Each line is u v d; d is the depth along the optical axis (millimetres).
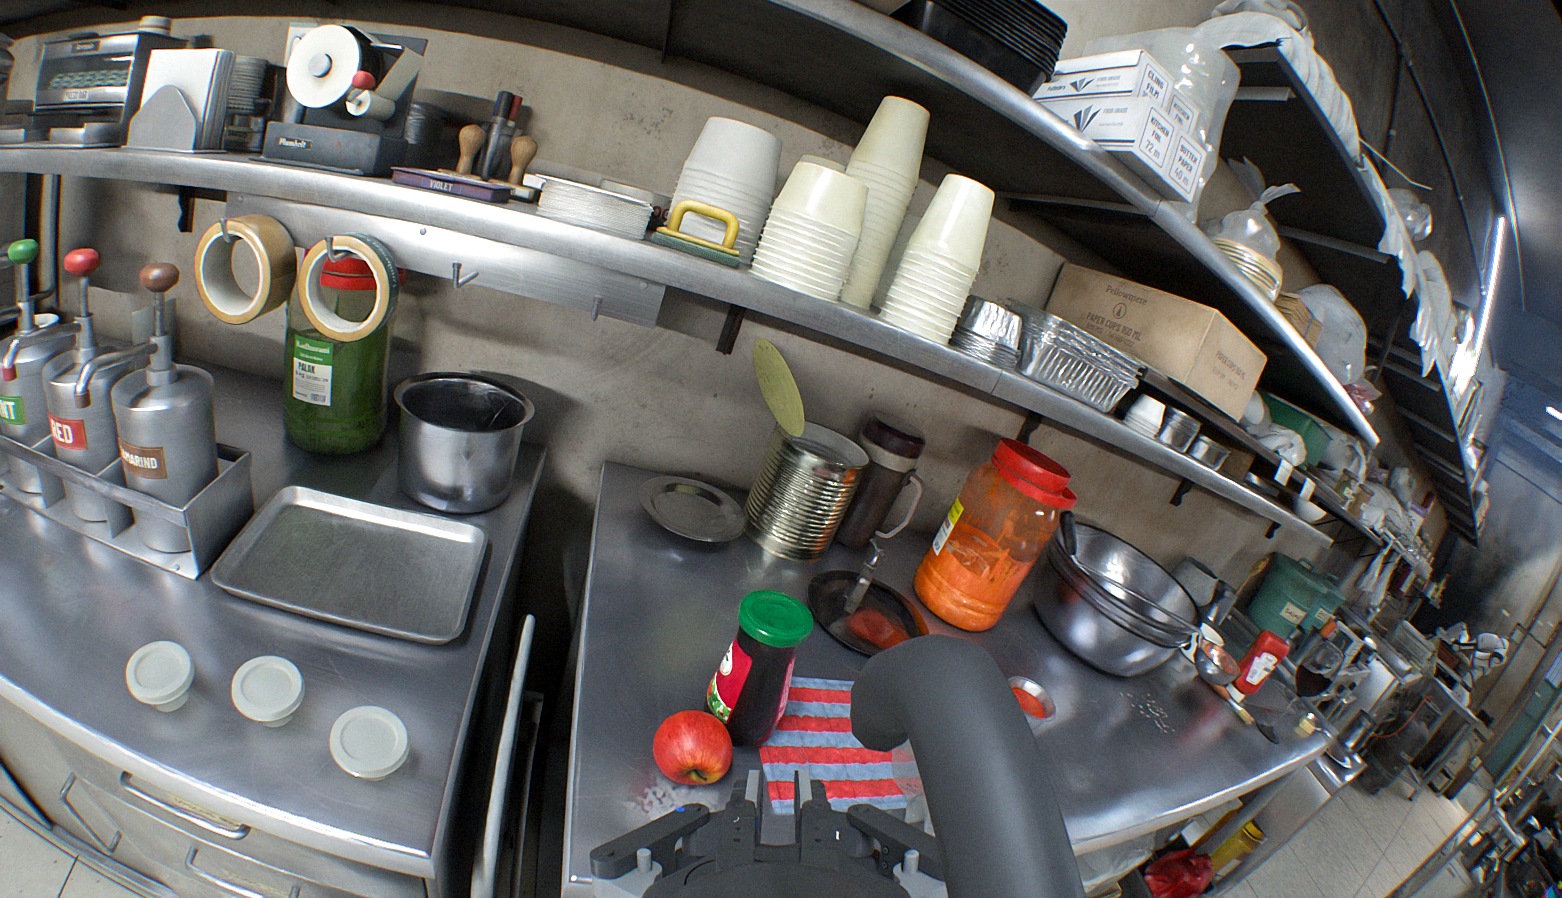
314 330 688
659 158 757
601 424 934
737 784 236
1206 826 1522
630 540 770
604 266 477
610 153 744
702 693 560
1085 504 1176
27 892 307
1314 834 1479
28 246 272
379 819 318
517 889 568
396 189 414
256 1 510
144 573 378
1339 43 671
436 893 405
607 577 681
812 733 548
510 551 662
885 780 512
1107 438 640
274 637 409
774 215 507
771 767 492
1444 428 1048
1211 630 985
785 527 837
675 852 195
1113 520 1219
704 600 704
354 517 596
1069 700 727
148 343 346
